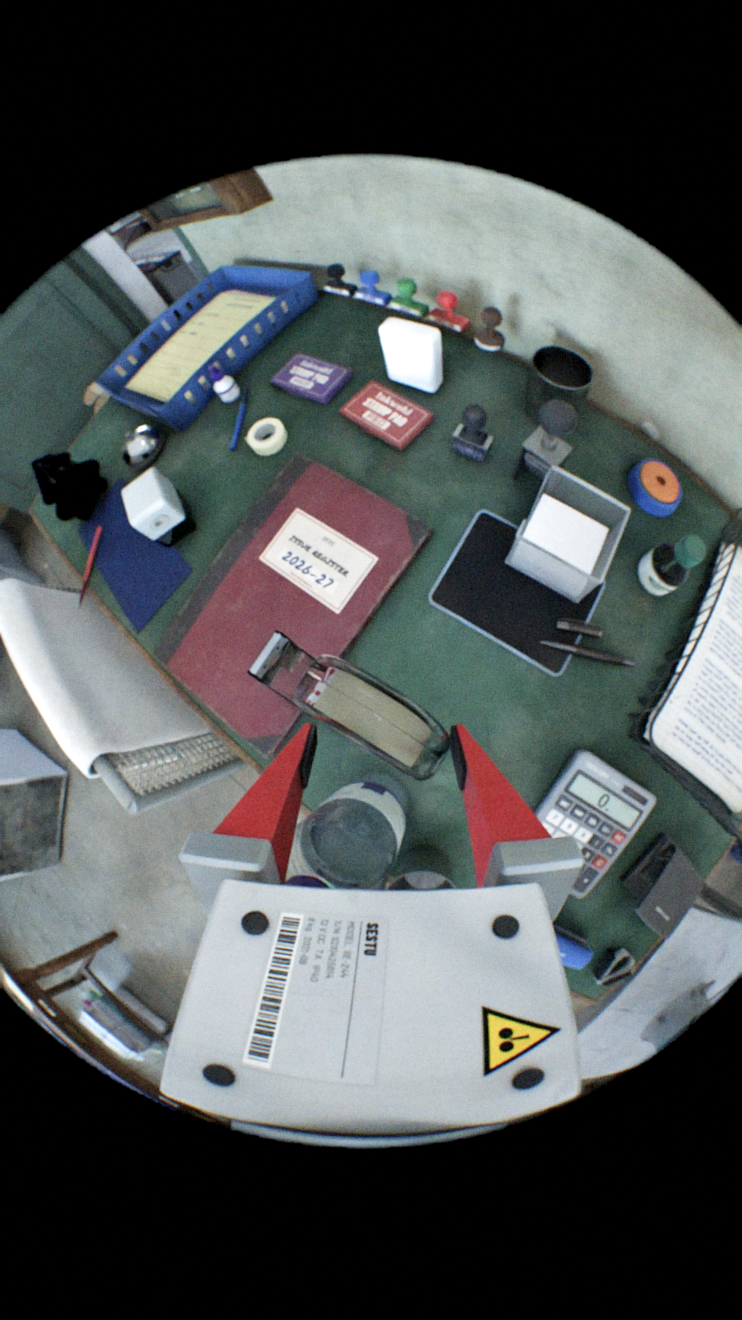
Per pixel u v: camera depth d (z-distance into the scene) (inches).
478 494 19.75
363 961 2.84
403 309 18.55
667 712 16.26
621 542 18.18
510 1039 2.00
